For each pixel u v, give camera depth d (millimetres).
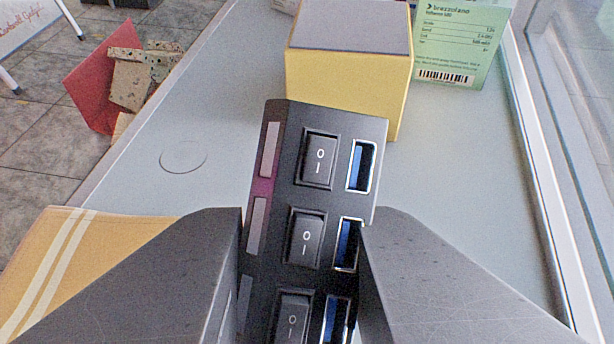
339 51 490
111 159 554
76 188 1248
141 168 544
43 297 411
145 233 463
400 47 492
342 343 101
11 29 1550
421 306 74
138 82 1400
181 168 544
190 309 72
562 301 401
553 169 589
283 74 701
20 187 1250
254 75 698
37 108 1522
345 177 102
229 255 92
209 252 90
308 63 501
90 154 1352
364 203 102
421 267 85
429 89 672
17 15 1573
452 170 544
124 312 72
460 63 644
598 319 434
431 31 619
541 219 474
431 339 66
